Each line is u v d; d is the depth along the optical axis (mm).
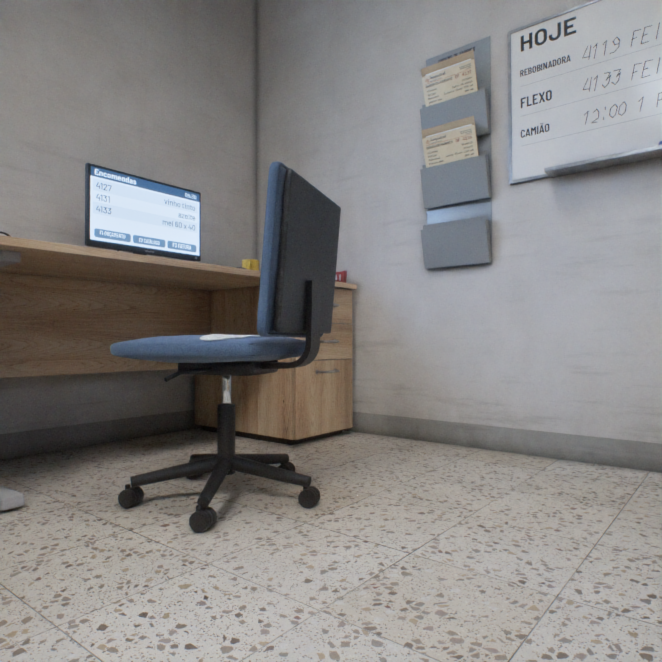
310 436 2292
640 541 1178
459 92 2192
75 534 1231
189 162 2695
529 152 2062
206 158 2780
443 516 1349
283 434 2263
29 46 2100
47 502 1475
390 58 2491
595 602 906
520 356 2085
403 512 1381
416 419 2376
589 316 1929
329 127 2722
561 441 1984
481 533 1230
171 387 2591
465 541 1181
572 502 1461
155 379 2522
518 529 1255
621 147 1860
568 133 1972
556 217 2007
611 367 1881
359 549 1138
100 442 2304
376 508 1414
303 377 2262
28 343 1928
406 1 2440
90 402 2272
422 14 2386
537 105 2046
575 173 1966
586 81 1935
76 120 2243
